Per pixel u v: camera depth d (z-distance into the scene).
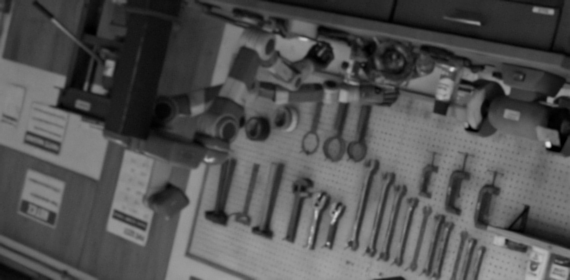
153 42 3.292
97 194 5.413
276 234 4.665
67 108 5.058
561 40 3.188
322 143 4.568
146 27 3.268
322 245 4.509
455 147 4.175
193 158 3.236
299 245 4.582
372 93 3.879
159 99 3.586
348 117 4.501
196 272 4.960
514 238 3.832
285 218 4.644
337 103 4.544
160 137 3.261
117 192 5.319
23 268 5.694
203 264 4.939
